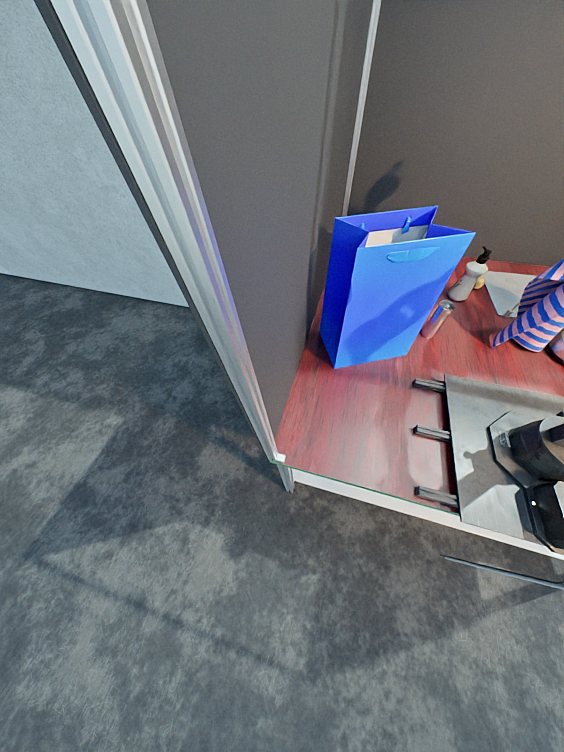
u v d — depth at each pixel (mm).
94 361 1714
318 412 609
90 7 62
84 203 1456
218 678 854
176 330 1883
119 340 1831
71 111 1076
